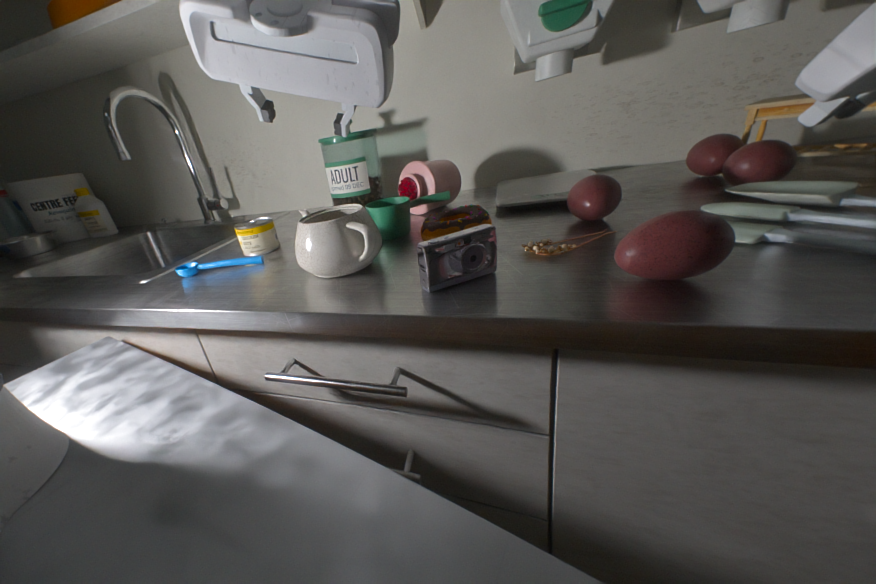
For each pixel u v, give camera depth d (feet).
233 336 1.713
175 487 0.986
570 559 1.566
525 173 2.633
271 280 1.692
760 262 1.073
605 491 1.343
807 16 1.926
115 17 2.390
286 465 0.974
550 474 1.483
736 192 1.468
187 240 3.612
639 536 1.381
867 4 1.845
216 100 3.244
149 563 0.820
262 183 3.463
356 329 1.248
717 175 1.893
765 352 0.852
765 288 0.956
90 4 2.589
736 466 1.131
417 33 2.491
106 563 0.841
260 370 1.760
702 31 2.063
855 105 1.363
